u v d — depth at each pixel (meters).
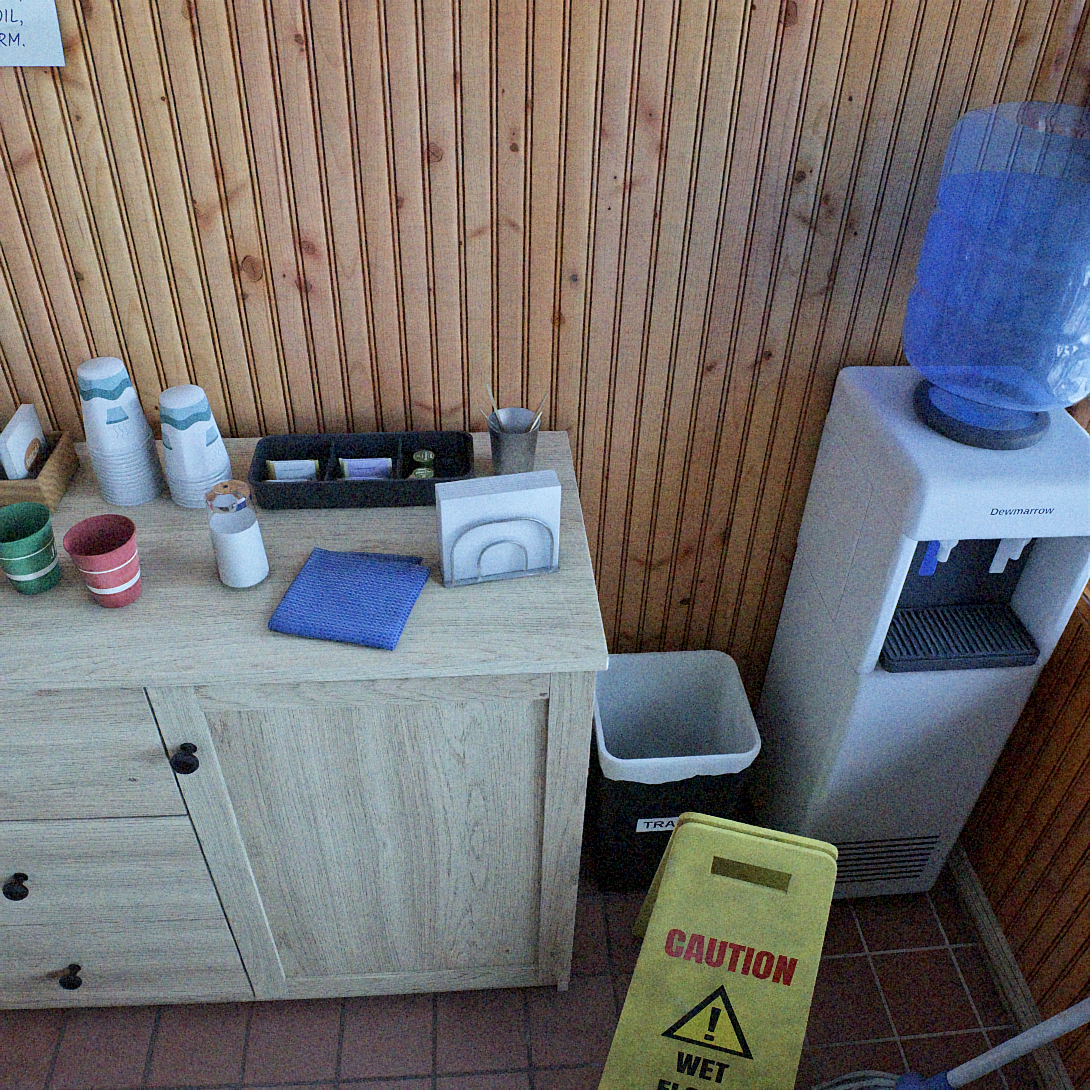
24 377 1.375
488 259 1.325
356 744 1.185
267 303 1.338
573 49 1.164
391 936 1.474
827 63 1.196
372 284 1.334
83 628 1.109
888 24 1.172
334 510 1.305
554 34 1.152
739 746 1.651
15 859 1.269
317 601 1.141
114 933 1.400
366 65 1.156
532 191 1.271
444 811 1.284
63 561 1.204
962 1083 1.256
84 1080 1.502
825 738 1.525
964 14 1.169
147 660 1.072
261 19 1.113
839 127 1.248
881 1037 1.598
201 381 1.405
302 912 1.413
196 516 1.286
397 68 1.161
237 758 1.184
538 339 1.408
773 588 1.758
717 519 1.646
